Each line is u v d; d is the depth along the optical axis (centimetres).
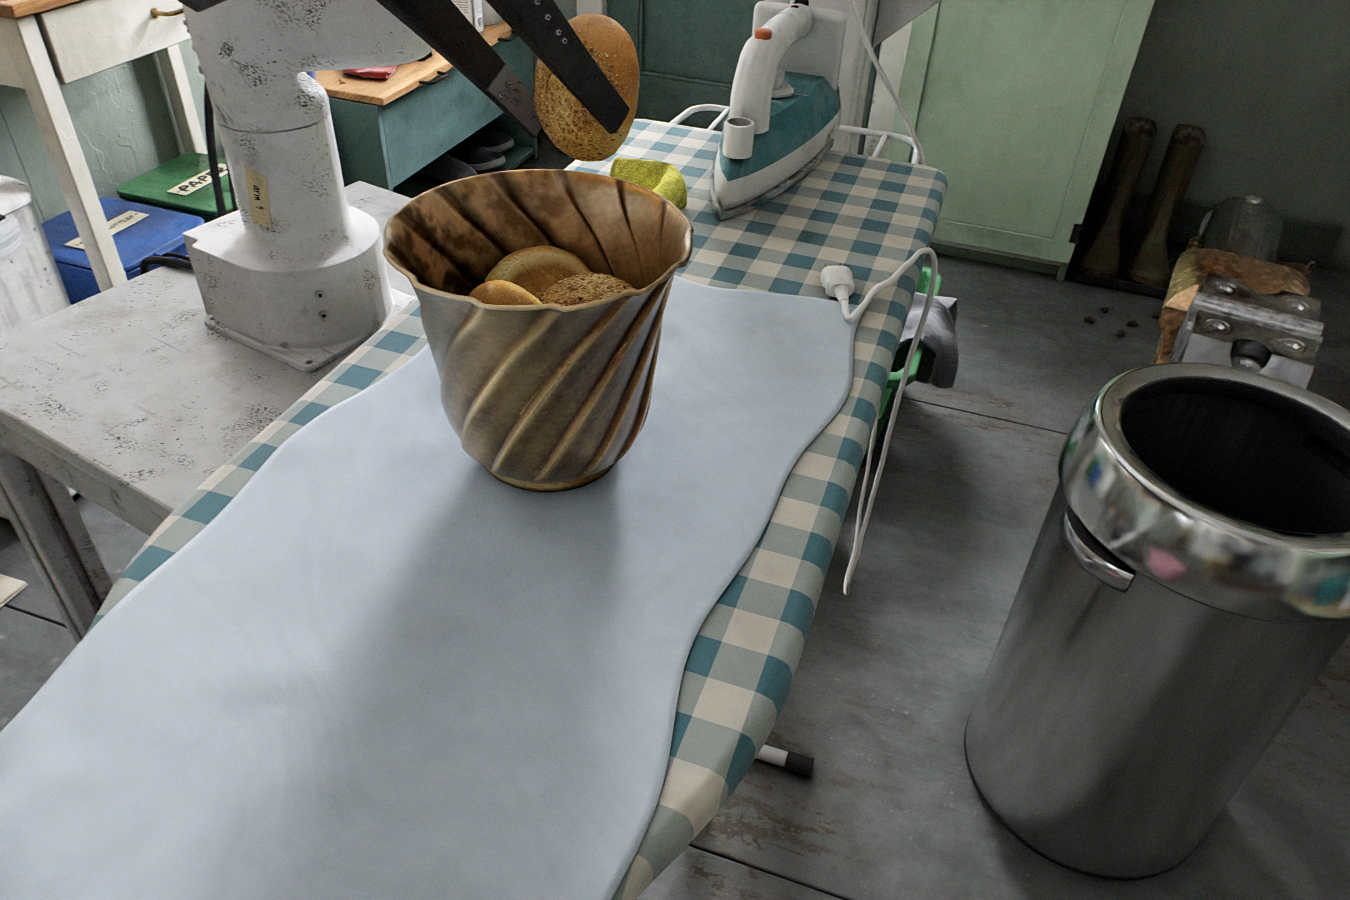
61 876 39.2
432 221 55.7
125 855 40.0
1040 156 252.3
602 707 46.8
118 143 213.0
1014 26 236.5
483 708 46.4
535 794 43.0
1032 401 224.2
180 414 70.3
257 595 51.5
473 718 46.0
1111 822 125.4
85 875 39.3
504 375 50.4
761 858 133.6
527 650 49.4
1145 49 267.9
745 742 46.0
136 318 80.3
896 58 289.1
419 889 39.4
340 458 60.7
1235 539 96.0
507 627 50.5
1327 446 118.8
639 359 53.9
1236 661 104.0
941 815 139.9
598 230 59.5
